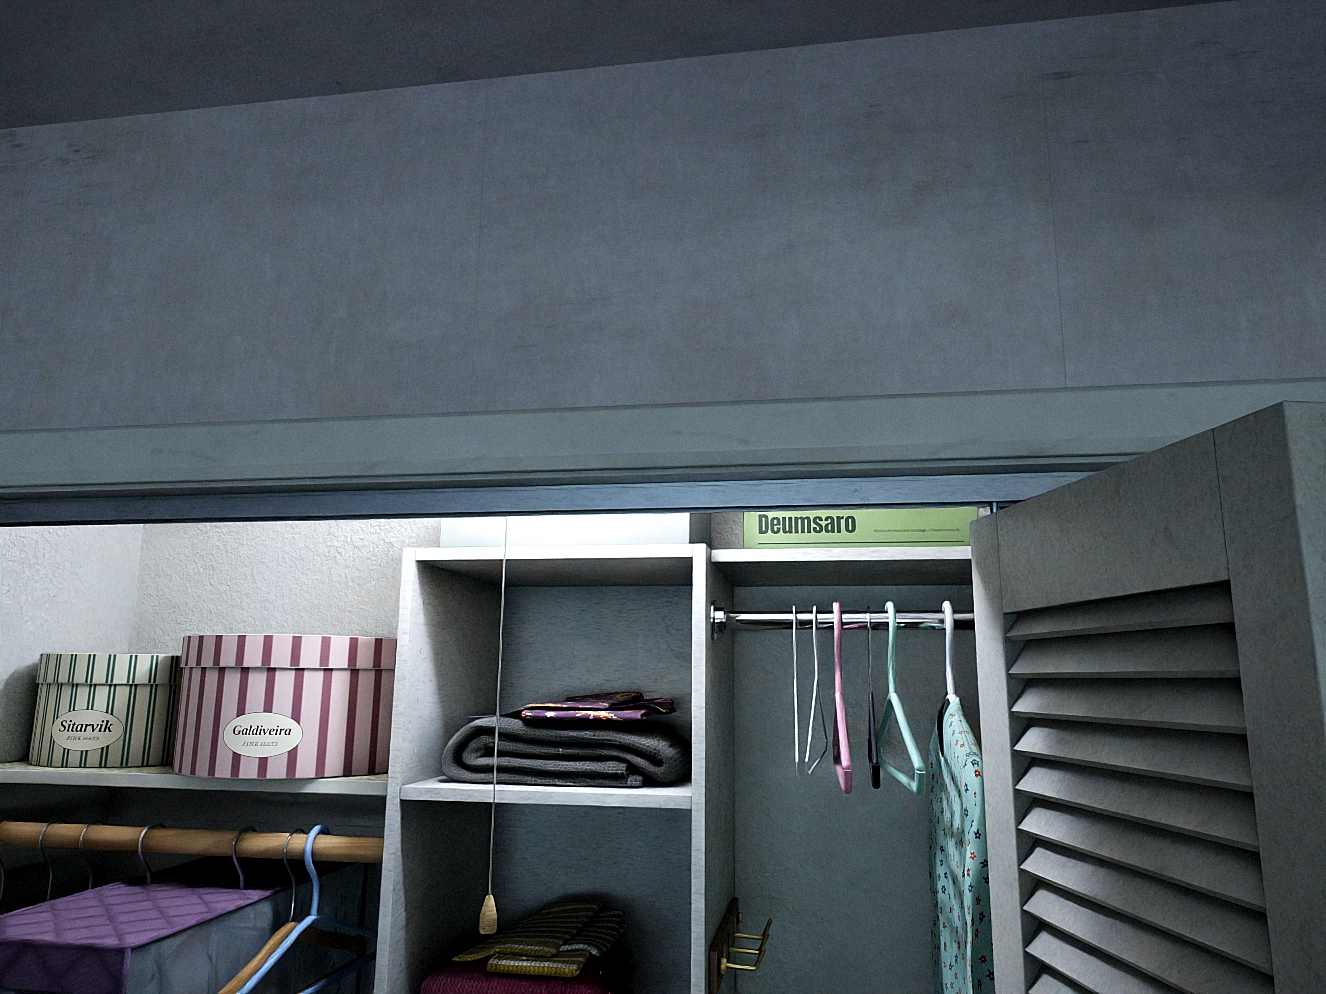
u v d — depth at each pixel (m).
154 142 0.970
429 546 1.600
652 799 1.091
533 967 1.134
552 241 0.868
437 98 0.921
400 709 1.162
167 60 0.893
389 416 0.848
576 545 1.207
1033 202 0.796
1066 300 0.775
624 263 0.851
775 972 1.374
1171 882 0.556
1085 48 0.815
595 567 1.258
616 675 1.481
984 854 0.872
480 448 0.823
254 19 0.836
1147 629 0.592
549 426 0.816
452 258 0.882
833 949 1.367
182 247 0.938
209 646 1.249
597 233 0.861
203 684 1.248
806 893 1.388
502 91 0.909
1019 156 0.806
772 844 1.410
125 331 0.930
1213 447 0.508
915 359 0.787
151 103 0.961
